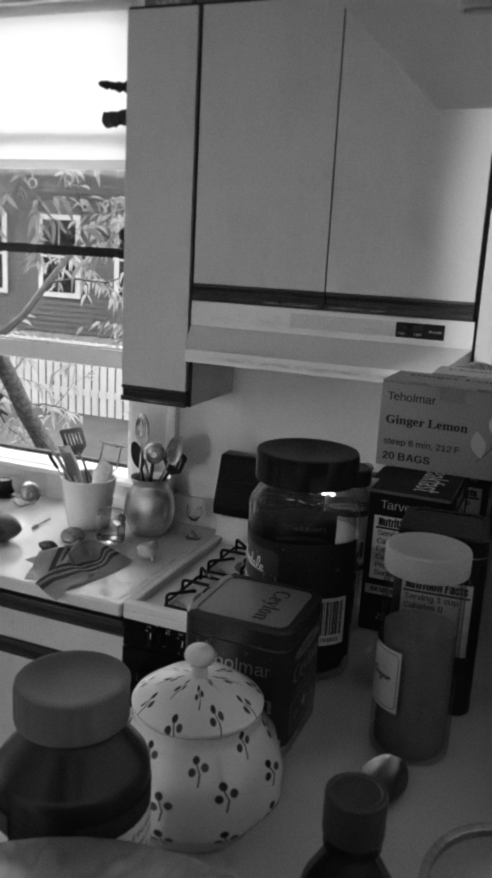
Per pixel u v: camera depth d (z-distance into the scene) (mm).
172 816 394
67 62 2589
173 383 2274
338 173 1987
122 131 2563
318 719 540
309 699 533
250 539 586
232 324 2175
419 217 1935
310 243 2048
